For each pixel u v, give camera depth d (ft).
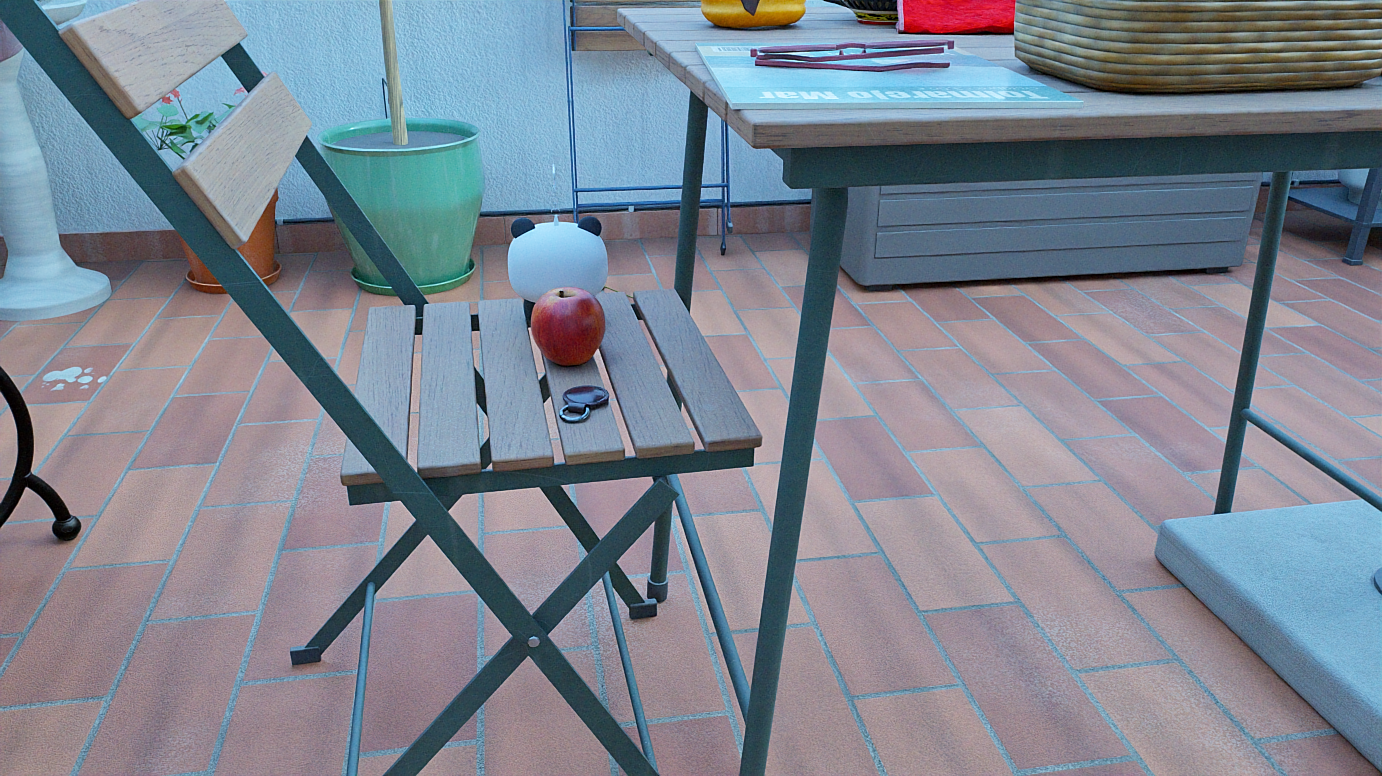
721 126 8.685
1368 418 6.247
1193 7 2.094
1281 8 2.136
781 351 7.098
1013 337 7.361
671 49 2.814
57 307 7.547
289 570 4.747
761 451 5.809
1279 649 4.113
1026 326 7.554
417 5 8.364
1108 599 4.602
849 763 3.714
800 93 2.112
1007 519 5.191
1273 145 2.206
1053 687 4.083
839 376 6.733
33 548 4.889
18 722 3.863
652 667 4.169
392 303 7.871
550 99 8.836
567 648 4.270
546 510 5.231
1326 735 3.859
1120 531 5.100
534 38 8.616
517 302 3.684
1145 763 3.726
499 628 4.383
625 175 9.209
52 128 8.272
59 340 7.166
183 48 2.572
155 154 2.151
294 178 8.741
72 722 3.866
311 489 5.396
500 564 4.804
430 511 2.612
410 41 8.463
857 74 2.350
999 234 8.107
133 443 5.832
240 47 3.262
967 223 8.033
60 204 8.510
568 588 2.825
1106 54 2.184
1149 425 6.138
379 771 3.662
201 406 6.260
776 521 2.624
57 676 4.092
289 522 5.111
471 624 4.406
